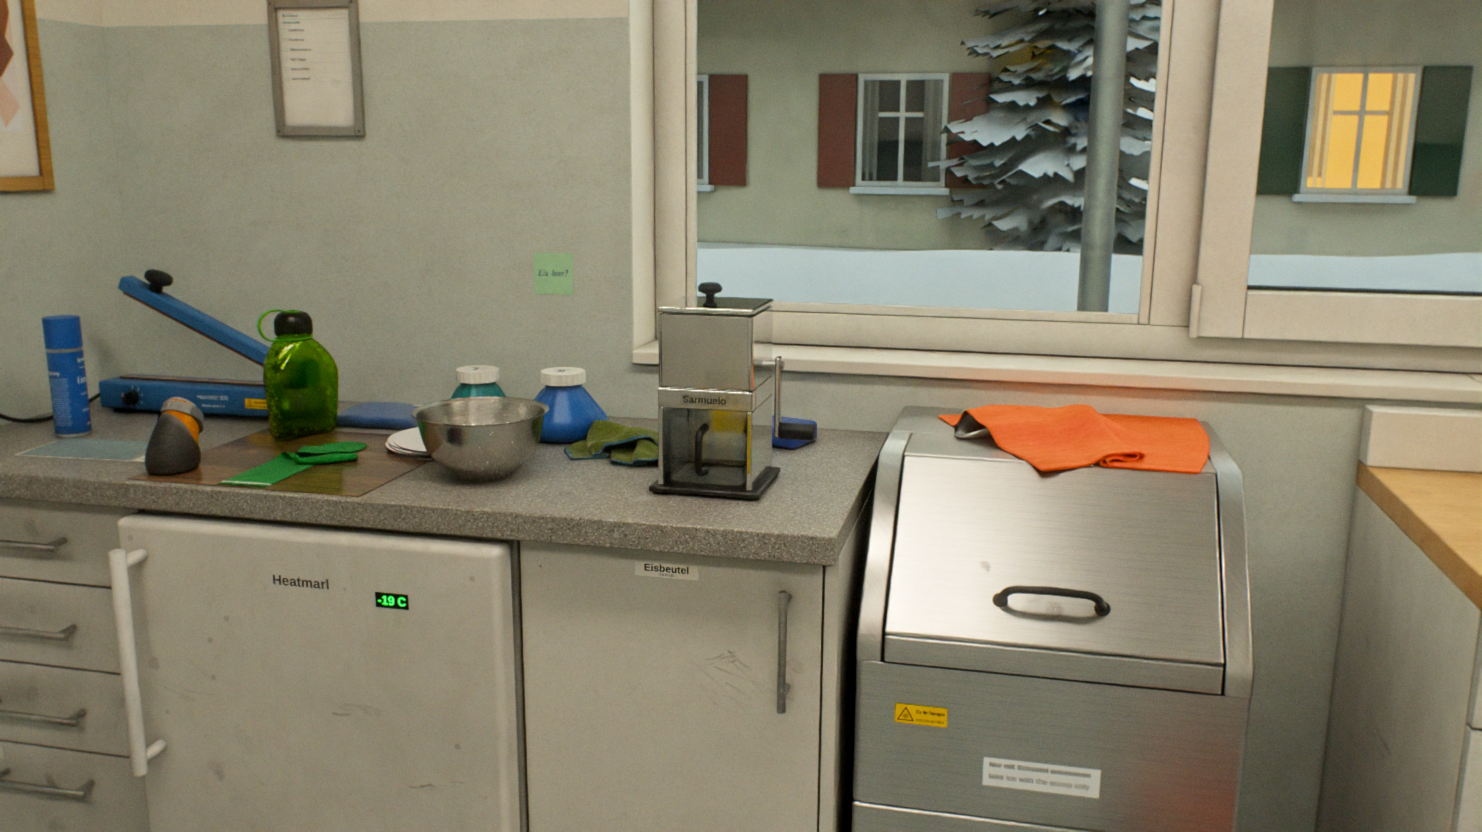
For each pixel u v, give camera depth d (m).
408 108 2.215
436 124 2.209
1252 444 2.001
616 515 1.631
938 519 1.697
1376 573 1.830
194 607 1.769
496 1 2.138
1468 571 1.462
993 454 1.769
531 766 1.765
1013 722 1.609
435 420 1.854
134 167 2.368
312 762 1.778
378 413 2.154
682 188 2.263
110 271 2.376
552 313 2.233
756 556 1.576
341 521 1.707
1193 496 1.656
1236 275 2.055
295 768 1.787
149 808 1.865
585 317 2.220
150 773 1.850
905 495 1.726
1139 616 1.575
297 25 2.228
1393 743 1.706
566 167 2.170
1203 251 2.059
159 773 1.846
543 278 2.222
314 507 1.712
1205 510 1.642
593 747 1.735
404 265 2.280
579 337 2.230
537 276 2.224
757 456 1.732
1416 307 2.002
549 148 2.170
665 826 1.734
